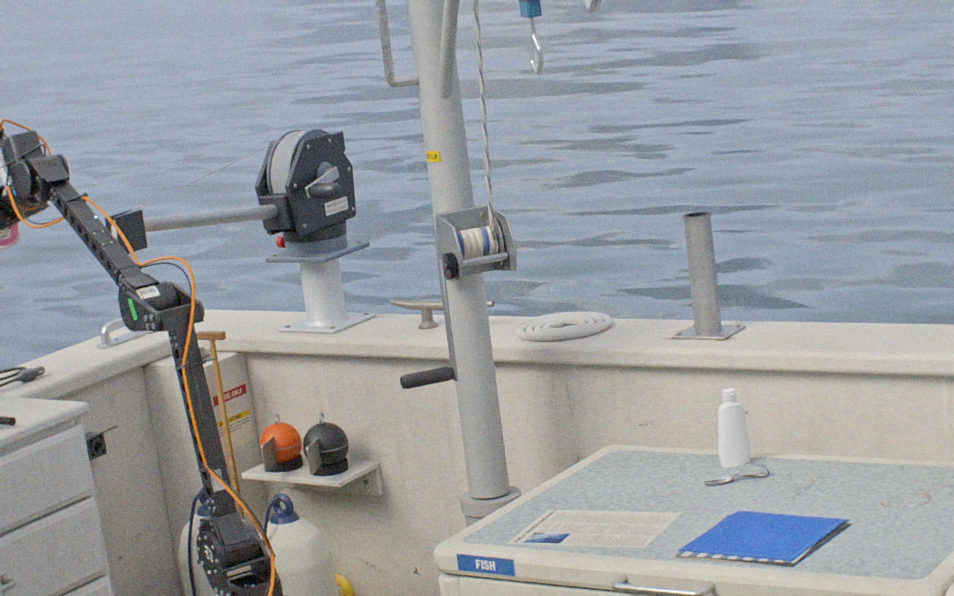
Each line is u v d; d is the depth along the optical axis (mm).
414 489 4198
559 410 3955
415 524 4218
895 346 3554
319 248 4235
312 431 4169
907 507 3183
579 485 3531
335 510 4331
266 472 4166
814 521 3164
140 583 4351
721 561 3056
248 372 4377
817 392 3637
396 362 4148
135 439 4342
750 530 3164
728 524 3210
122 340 4395
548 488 3537
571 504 3431
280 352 4276
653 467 3580
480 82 3581
